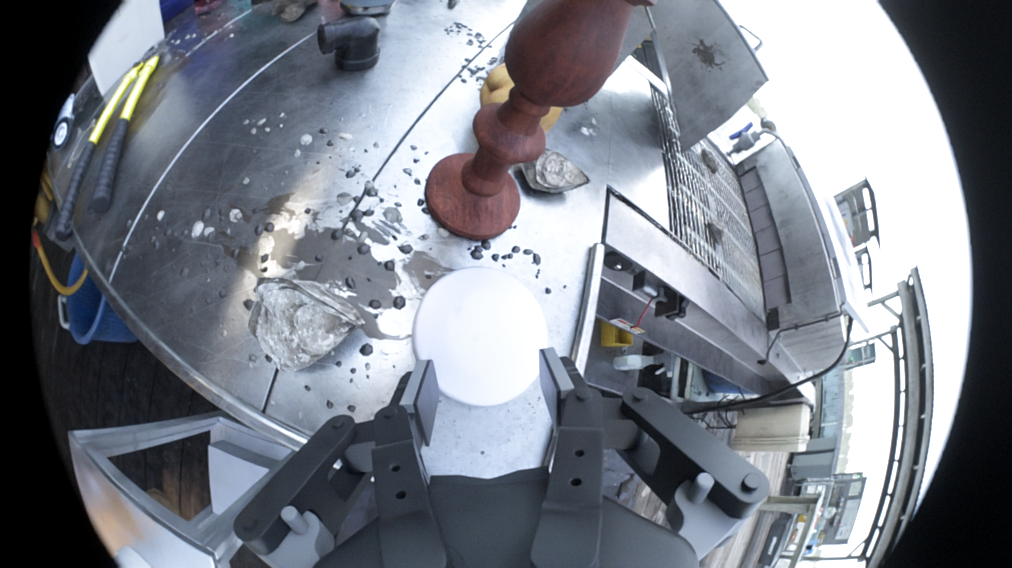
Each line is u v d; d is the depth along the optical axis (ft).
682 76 0.982
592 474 0.175
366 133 0.650
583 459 0.191
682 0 0.634
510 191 0.707
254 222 0.486
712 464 0.165
